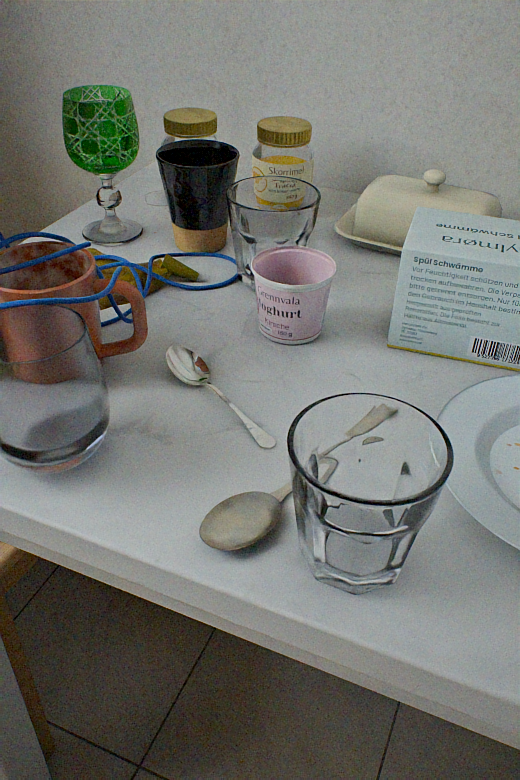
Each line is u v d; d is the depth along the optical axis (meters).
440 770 1.039
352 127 0.851
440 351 0.591
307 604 0.394
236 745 1.061
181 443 0.500
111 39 0.912
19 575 0.832
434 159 0.833
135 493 0.459
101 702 1.109
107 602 1.258
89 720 1.086
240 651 1.187
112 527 0.436
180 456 0.489
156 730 1.076
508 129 0.782
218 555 0.420
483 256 0.538
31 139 1.055
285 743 1.065
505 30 0.730
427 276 0.555
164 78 0.913
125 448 0.494
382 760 1.049
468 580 0.410
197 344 0.602
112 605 1.253
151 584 0.428
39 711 0.966
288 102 0.865
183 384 0.555
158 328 0.620
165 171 0.681
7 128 1.061
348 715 1.103
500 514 0.431
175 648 1.188
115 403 0.534
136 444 0.497
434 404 0.543
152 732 1.073
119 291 0.514
